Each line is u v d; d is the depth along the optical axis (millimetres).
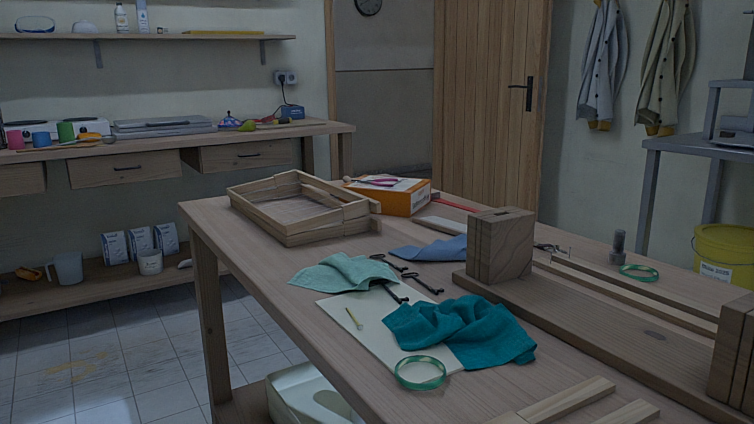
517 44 3183
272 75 3250
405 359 687
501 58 3319
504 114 3371
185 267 2782
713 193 2545
